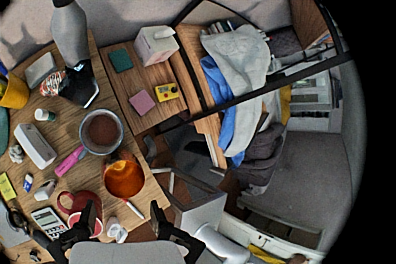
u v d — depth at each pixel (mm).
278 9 224
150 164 1118
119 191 224
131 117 433
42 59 160
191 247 86
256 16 357
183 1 254
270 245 579
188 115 1280
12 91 100
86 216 94
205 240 428
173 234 102
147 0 216
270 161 1170
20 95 131
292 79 163
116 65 377
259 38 269
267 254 567
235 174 1795
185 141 1311
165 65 485
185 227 452
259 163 1271
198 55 406
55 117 207
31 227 140
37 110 139
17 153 138
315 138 1740
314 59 1125
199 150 967
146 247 74
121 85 408
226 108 390
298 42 394
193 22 378
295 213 943
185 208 469
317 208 621
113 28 293
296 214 912
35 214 156
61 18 74
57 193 212
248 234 879
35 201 171
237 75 314
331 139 1175
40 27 105
